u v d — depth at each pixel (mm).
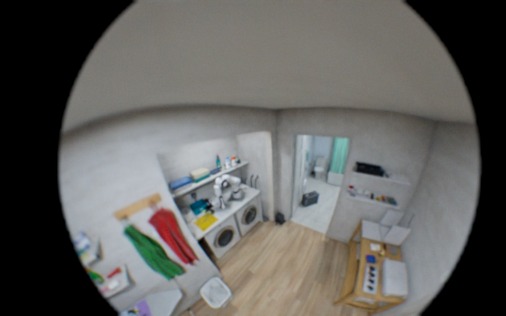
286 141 1948
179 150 1526
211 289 1118
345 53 214
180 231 854
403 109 671
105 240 291
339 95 706
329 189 3677
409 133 866
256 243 2052
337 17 102
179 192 1360
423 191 765
